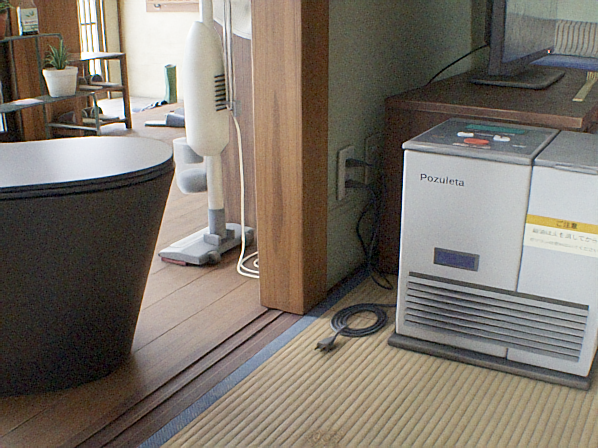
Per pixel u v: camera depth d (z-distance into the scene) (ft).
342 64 4.937
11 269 3.682
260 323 5.010
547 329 4.138
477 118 4.973
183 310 5.198
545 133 4.409
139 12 17.536
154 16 17.371
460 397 4.113
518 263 4.101
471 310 4.353
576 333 4.066
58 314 3.890
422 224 4.291
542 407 3.995
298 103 4.454
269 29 4.338
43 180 3.565
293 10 4.210
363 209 5.827
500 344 4.342
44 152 4.166
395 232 5.658
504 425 3.837
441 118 5.101
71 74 9.259
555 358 4.229
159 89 18.207
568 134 4.400
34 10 9.227
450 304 4.420
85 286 3.876
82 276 3.836
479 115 4.929
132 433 3.775
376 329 4.892
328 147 5.022
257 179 4.836
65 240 3.689
